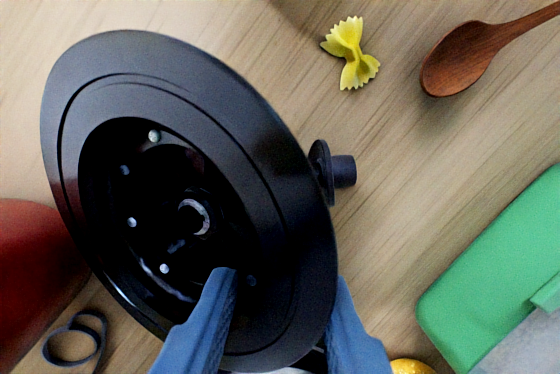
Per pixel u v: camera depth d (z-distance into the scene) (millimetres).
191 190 118
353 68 145
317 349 184
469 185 192
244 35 137
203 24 132
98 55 81
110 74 82
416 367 221
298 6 137
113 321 174
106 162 115
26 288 108
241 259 132
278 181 69
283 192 70
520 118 182
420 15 150
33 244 119
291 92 150
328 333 83
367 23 146
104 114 90
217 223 118
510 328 158
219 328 79
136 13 126
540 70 173
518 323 157
